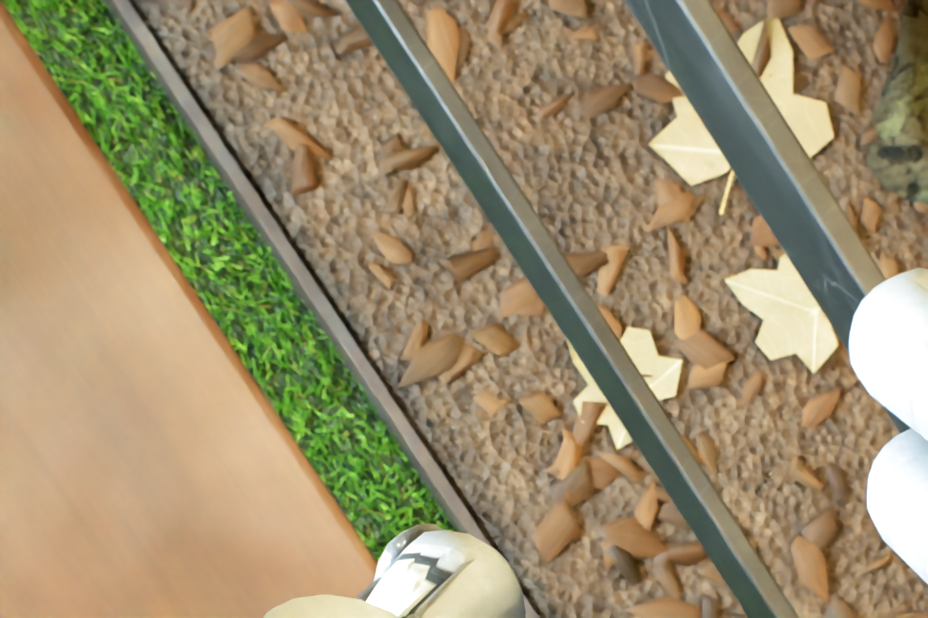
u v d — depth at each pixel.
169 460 0.460
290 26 1.221
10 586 0.450
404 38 0.956
